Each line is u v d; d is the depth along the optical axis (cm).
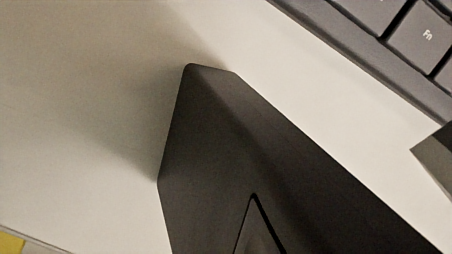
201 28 13.5
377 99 16.2
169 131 14.0
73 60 12.9
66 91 13.1
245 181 7.3
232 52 14.1
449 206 19.1
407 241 5.4
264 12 13.9
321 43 14.8
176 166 12.3
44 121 13.2
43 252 107.6
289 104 15.3
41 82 12.8
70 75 13.0
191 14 13.3
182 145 12.1
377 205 6.3
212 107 10.0
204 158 9.9
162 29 13.2
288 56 14.6
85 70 13.0
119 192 14.7
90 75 13.1
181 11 13.2
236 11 13.6
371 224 5.6
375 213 6.0
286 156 7.3
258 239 6.2
